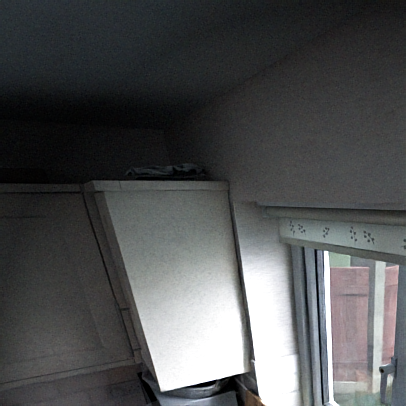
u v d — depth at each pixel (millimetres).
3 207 1198
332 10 581
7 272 1270
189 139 1368
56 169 1474
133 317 1420
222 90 1012
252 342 1442
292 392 1623
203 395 1631
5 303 1300
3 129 1359
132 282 1173
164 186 1099
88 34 658
